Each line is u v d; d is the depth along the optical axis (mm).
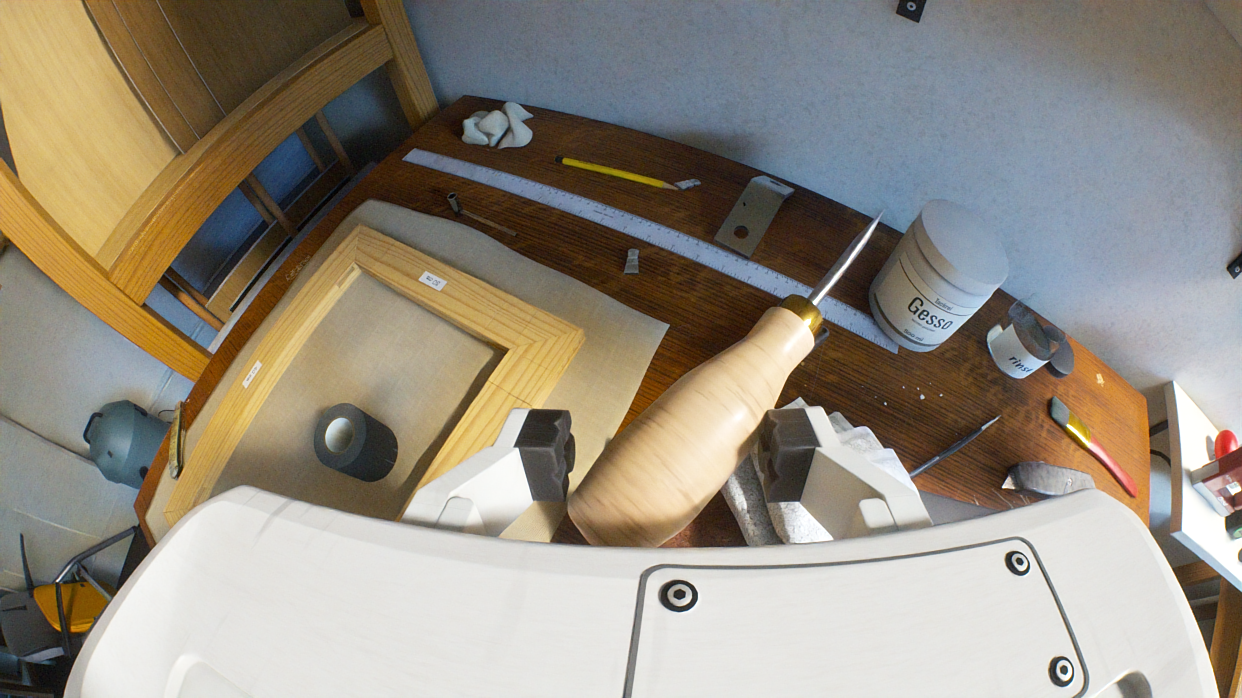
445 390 328
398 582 50
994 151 280
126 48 175
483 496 84
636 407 318
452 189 443
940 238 252
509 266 383
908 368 322
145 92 233
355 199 452
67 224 207
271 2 322
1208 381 192
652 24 372
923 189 366
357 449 256
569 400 321
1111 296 275
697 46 373
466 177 450
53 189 168
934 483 275
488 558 55
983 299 252
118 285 249
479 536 60
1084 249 272
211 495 279
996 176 297
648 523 86
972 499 265
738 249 376
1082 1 116
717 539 219
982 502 262
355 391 329
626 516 86
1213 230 121
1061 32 151
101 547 698
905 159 353
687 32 364
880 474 73
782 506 196
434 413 319
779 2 291
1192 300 179
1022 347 277
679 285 367
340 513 62
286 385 334
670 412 95
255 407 317
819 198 418
